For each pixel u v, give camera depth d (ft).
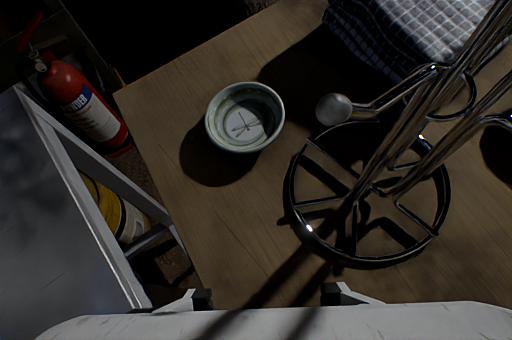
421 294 0.861
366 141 1.011
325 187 0.988
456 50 0.840
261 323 0.357
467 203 0.910
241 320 0.369
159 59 4.170
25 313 0.992
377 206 0.947
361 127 1.027
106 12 5.121
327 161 1.011
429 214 0.917
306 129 1.055
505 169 0.921
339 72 1.098
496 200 0.901
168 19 3.701
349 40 1.073
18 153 1.178
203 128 1.117
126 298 0.957
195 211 1.031
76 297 0.982
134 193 2.272
